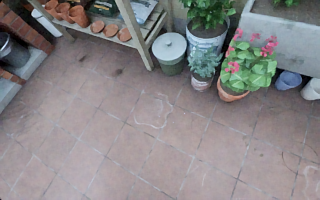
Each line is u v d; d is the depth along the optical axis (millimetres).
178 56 982
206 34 978
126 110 1195
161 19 1136
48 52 1566
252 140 964
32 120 1314
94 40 1552
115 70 1360
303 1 665
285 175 866
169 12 1162
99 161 1081
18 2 1707
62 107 1311
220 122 1040
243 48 734
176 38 1033
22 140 1256
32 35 1388
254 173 895
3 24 1283
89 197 1002
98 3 1190
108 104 1243
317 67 712
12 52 1356
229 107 1067
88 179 1047
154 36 1120
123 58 1396
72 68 1460
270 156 914
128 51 1417
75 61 1488
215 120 1050
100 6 1179
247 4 665
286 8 667
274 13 668
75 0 1257
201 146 1003
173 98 1165
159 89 1214
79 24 1177
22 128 1302
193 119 1079
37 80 1482
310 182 832
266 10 681
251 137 972
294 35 625
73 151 1143
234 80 736
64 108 1304
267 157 915
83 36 1604
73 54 1529
